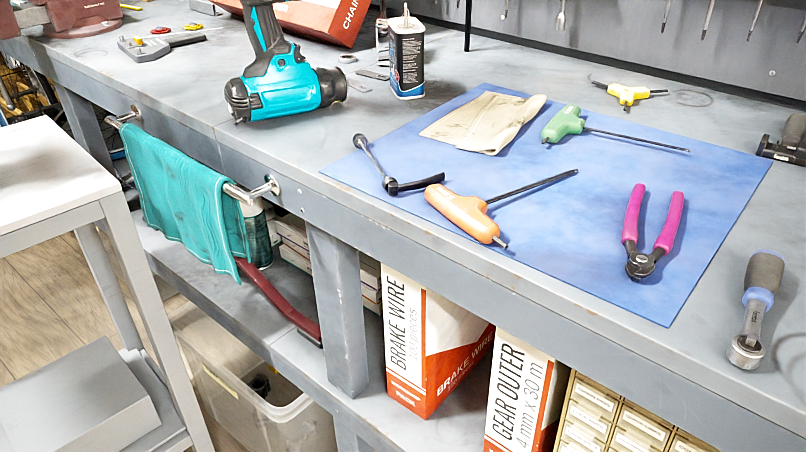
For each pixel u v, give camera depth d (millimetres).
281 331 1151
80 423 1133
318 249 850
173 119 924
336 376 1011
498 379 782
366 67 1034
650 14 925
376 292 1141
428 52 1096
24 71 2626
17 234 827
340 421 1060
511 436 824
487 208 634
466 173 716
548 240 601
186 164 839
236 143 816
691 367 474
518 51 1094
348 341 931
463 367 1025
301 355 1099
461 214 607
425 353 880
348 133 817
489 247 593
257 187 790
